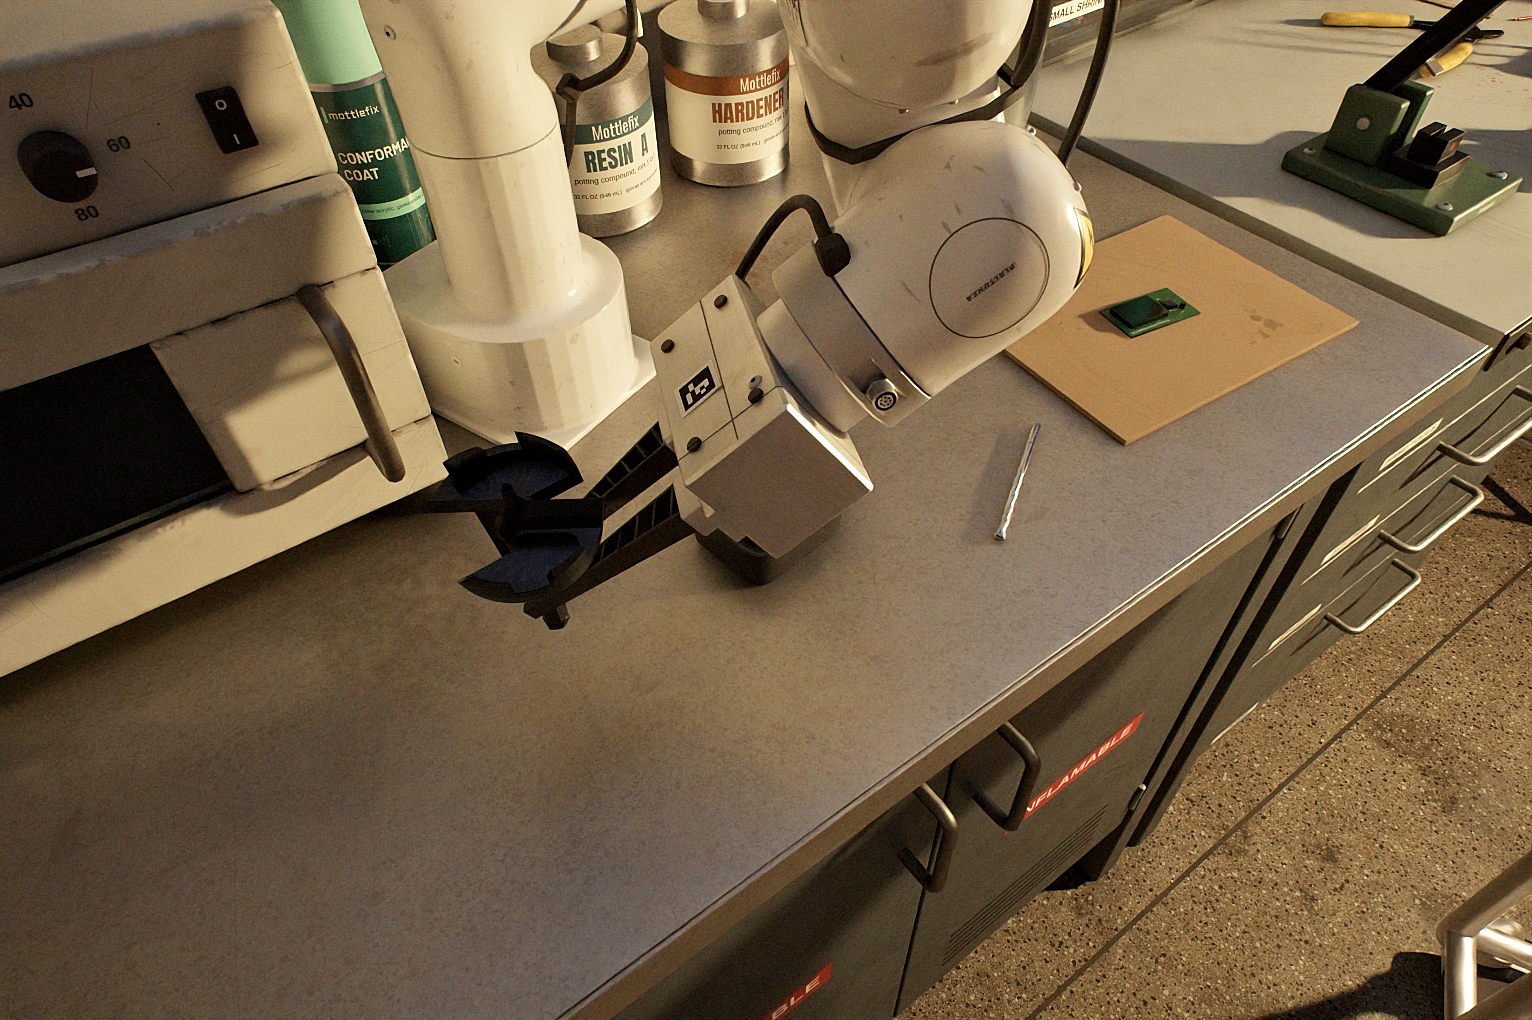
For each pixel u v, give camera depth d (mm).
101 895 423
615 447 609
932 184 339
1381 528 1058
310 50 603
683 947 417
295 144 419
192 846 436
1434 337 674
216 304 418
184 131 393
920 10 292
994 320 351
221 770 461
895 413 374
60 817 447
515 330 567
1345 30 1022
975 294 343
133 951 407
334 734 473
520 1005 390
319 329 452
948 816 601
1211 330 677
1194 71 965
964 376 652
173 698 488
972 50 301
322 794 452
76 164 365
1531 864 914
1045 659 498
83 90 367
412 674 496
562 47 697
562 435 609
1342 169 799
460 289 570
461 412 617
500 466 402
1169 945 1273
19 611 447
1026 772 638
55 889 425
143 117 382
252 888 423
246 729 476
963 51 300
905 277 342
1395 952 1268
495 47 470
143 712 483
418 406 508
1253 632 991
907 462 597
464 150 499
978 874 879
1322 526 871
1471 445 1079
